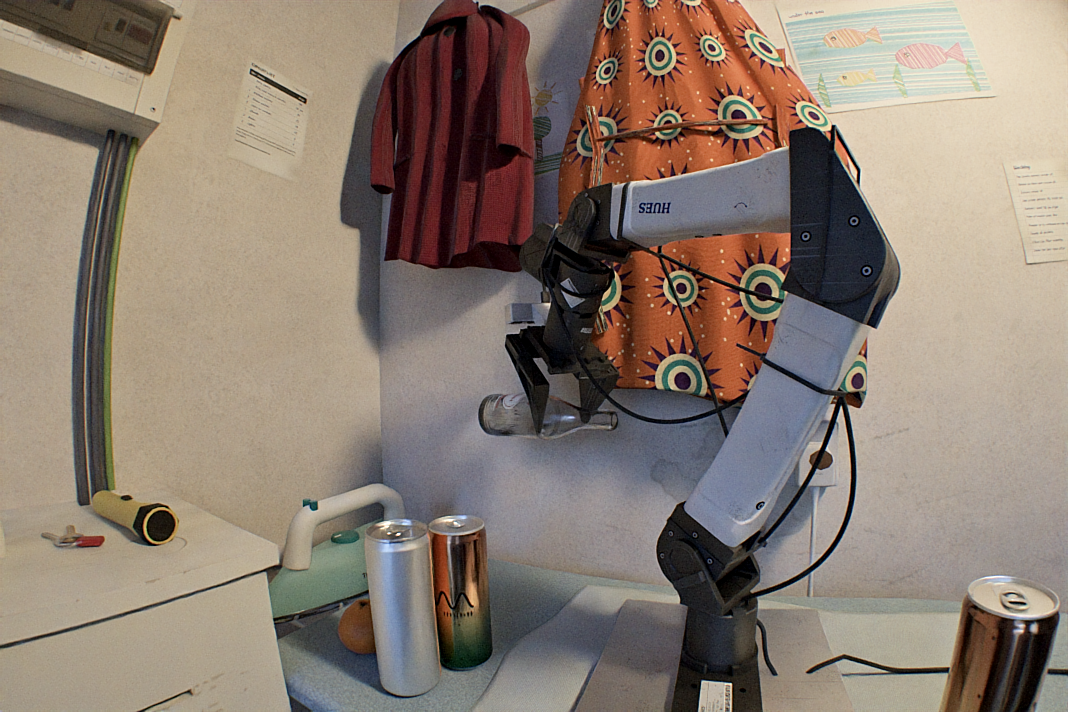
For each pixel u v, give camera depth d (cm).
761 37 50.2
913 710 22.3
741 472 31.0
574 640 41.1
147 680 22.0
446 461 80.0
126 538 30.4
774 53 49.7
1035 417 38.1
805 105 48.1
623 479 64.4
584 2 70.7
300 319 72.3
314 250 75.3
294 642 38.6
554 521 69.3
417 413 83.7
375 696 31.6
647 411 63.3
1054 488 35.9
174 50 42.7
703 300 53.3
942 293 44.9
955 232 44.0
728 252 52.5
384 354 88.6
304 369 72.5
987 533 40.1
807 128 24.9
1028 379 38.8
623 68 58.1
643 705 28.9
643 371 56.3
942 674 24.9
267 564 32.7
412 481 83.8
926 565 43.7
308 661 35.6
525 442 72.5
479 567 37.6
